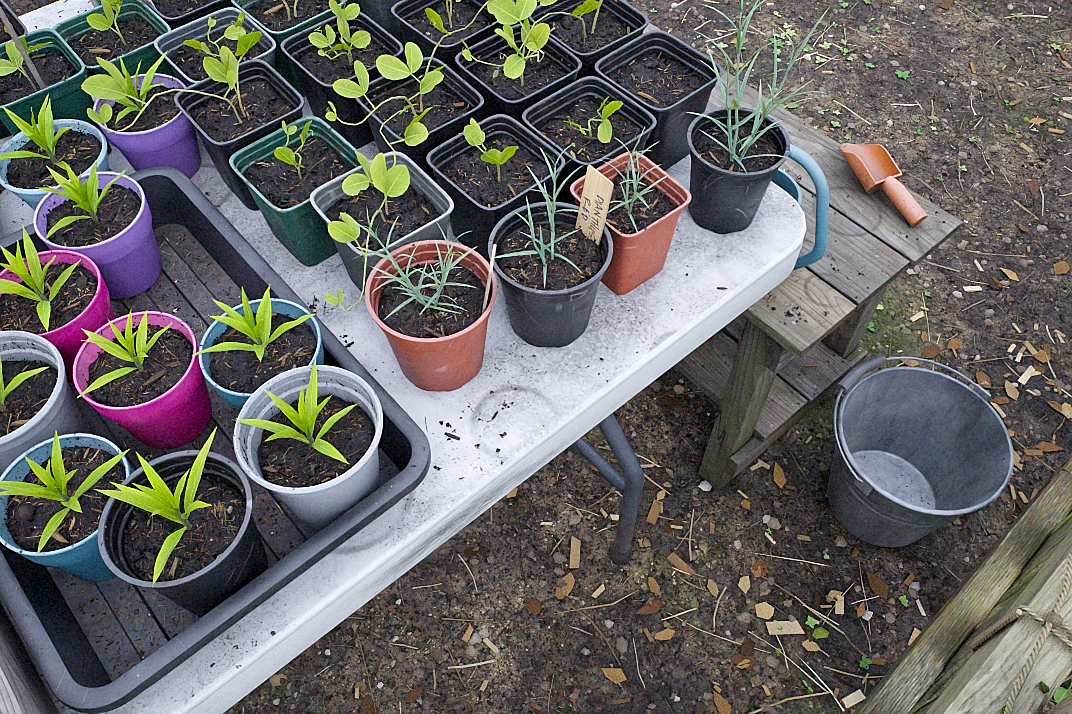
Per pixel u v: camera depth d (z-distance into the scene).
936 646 1.031
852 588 1.333
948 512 1.179
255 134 0.701
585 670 1.262
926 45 2.106
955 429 1.340
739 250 0.739
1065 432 1.489
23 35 0.763
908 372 1.319
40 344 0.584
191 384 0.584
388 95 0.748
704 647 1.281
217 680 0.538
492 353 0.678
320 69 0.776
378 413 0.538
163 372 0.589
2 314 0.617
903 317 1.632
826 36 2.129
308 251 0.712
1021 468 1.449
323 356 0.605
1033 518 1.124
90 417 0.642
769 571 1.349
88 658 0.531
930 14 2.178
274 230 0.730
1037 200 1.806
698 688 1.248
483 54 0.769
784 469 1.450
